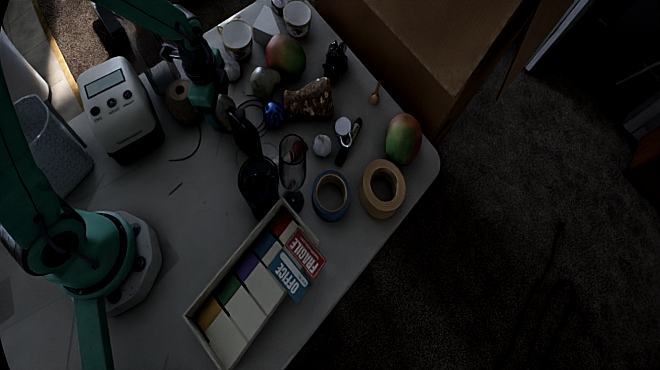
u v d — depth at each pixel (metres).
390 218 0.724
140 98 0.633
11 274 0.573
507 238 1.576
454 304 1.418
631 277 1.594
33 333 0.545
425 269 1.460
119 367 0.547
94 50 1.655
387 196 0.744
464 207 1.614
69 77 1.568
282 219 0.624
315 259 0.603
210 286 0.546
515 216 1.628
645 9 2.069
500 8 0.526
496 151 1.771
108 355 0.486
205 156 0.718
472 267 1.493
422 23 0.633
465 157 1.724
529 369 1.355
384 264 1.442
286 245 0.605
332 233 0.693
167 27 0.434
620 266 1.607
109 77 0.631
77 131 0.698
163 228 0.646
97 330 0.487
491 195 1.657
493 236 1.570
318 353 1.269
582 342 1.432
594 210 1.714
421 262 1.475
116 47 1.677
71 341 0.551
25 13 1.681
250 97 0.794
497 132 1.828
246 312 0.553
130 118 0.614
